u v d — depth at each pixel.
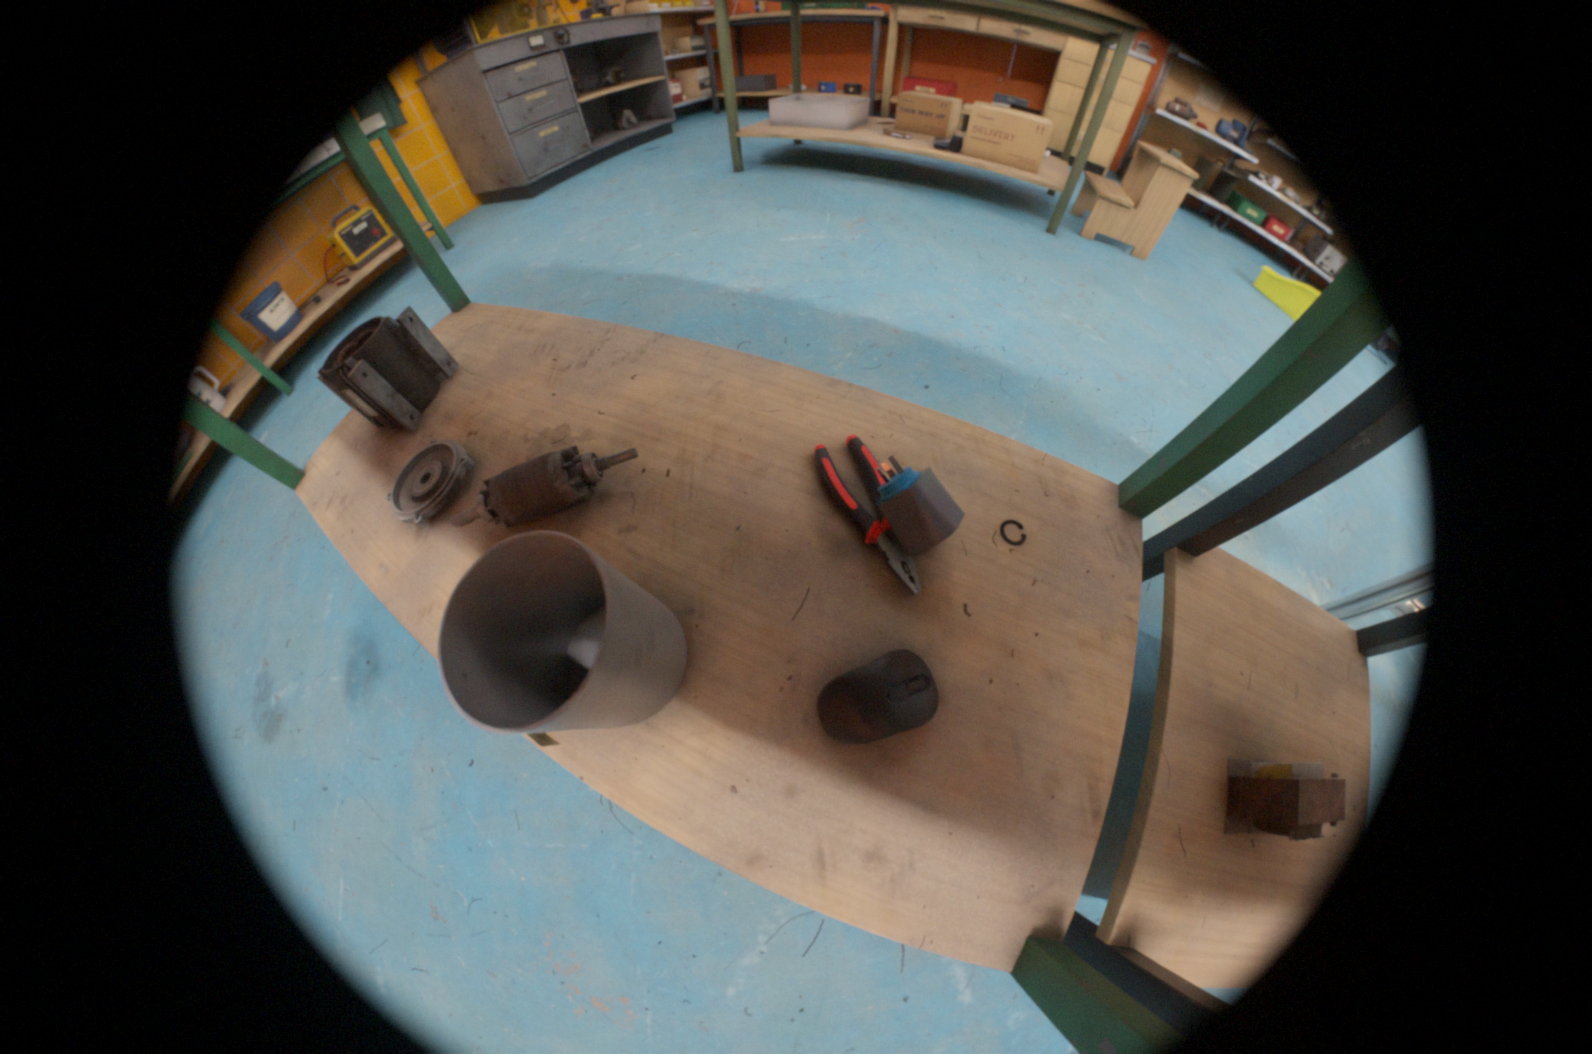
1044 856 0.254
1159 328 0.930
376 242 1.076
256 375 0.798
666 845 0.437
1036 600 0.351
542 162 1.452
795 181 1.368
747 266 1.008
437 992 0.299
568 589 0.301
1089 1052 0.109
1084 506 0.395
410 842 0.405
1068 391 0.778
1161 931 0.219
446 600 0.357
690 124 2.190
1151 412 0.760
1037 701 0.310
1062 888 0.240
